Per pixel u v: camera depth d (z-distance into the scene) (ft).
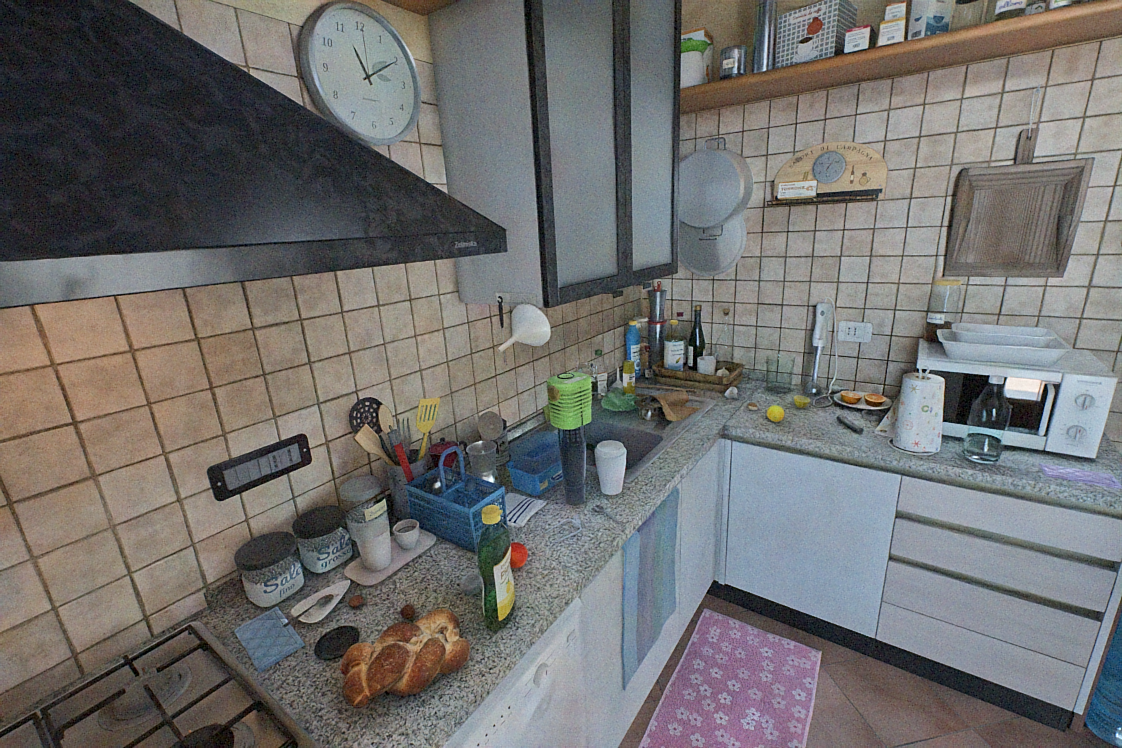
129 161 1.689
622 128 5.007
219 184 1.890
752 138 6.760
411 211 2.566
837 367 6.904
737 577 6.544
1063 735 5.036
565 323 6.641
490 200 4.438
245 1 3.214
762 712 5.416
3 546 2.611
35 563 2.726
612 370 7.863
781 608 6.544
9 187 1.454
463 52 4.181
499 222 4.445
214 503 3.411
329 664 2.927
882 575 5.462
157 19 1.838
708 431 5.827
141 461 3.056
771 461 5.852
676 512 5.079
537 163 4.053
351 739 2.484
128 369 2.942
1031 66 5.093
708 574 6.516
